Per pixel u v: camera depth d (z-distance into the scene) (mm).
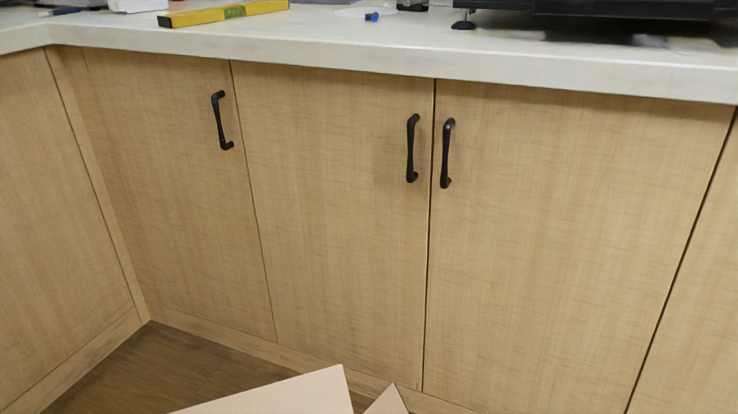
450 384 1109
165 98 1049
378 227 977
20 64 1046
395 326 1093
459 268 942
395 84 815
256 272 1205
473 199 858
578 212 790
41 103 1102
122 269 1400
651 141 695
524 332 951
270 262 1165
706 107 648
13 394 1169
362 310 1112
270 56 859
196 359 1387
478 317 981
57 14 1121
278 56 852
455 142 820
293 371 1341
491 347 1005
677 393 875
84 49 1080
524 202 821
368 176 927
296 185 1013
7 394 1155
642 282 802
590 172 752
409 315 1058
